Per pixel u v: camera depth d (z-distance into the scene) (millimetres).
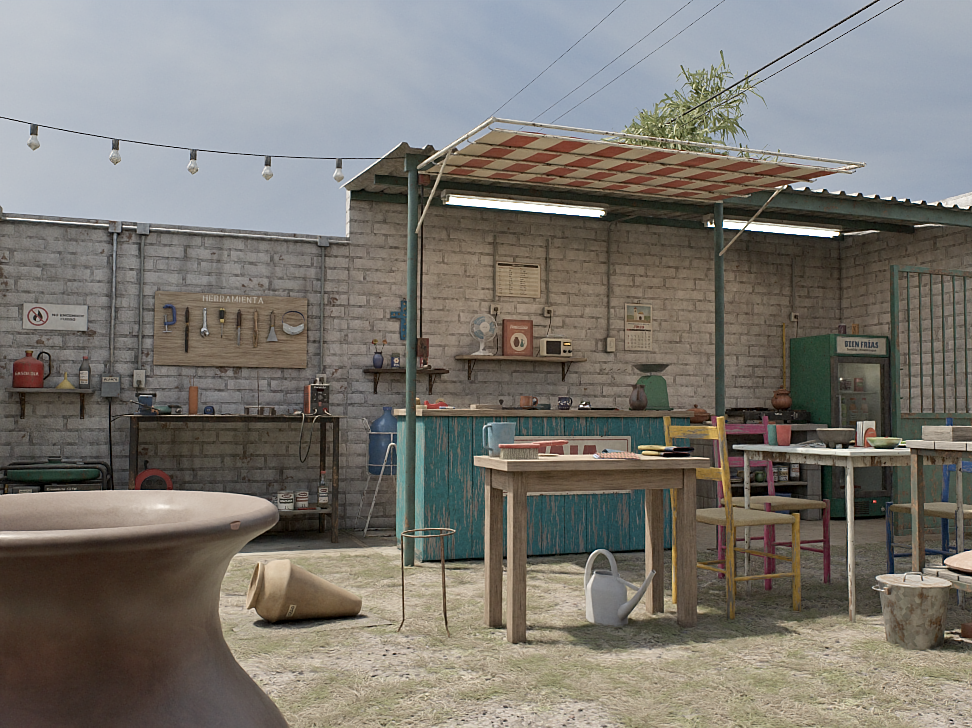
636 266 7568
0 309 5951
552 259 7314
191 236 6377
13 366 5823
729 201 5892
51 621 699
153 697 728
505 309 7152
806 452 3995
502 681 2943
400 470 5731
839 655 3287
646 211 7264
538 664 3119
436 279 6972
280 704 2653
